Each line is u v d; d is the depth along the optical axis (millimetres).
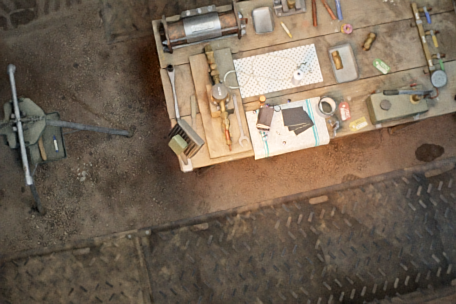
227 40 3492
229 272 4172
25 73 4358
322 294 4151
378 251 4186
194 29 3347
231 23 3363
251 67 3461
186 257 4186
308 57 3474
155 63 4364
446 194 4234
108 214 4229
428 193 4235
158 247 4195
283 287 4158
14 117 3327
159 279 4168
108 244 4199
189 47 3487
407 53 3480
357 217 4214
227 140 3343
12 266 4180
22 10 4419
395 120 3430
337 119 3432
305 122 3390
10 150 4288
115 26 4395
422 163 4267
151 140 4293
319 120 3426
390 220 4213
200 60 3438
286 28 3487
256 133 3419
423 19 3506
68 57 4371
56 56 4373
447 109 3438
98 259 4186
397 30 3497
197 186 4251
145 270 4181
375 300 4140
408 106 3309
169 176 4260
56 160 3856
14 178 4263
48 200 4244
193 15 3398
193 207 4234
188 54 3482
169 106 3444
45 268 4179
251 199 4239
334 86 3456
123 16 4401
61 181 4259
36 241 4208
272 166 4267
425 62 3473
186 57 3480
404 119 3431
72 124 3668
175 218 4224
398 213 4218
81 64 4365
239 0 4416
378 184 4244
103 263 4182
